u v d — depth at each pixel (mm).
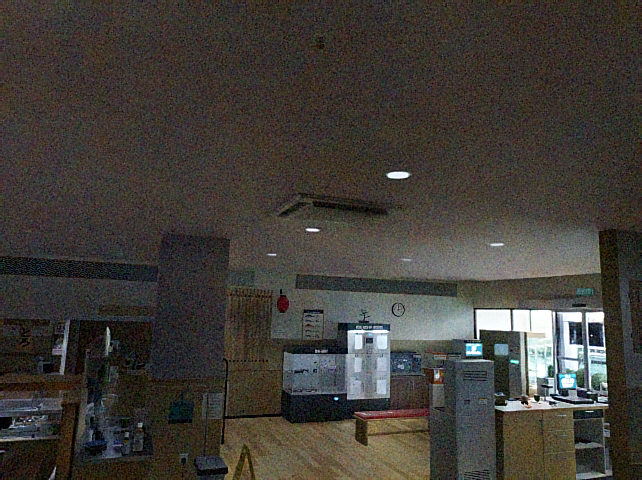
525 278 9469
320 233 4832
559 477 5548
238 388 8720
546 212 3542
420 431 7674
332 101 1788
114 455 3487
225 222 4386
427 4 1211
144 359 7516
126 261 8324
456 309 10713
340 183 2926
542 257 6164
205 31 1361
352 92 1710
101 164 2691
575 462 5664
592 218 3699
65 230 5184
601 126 1938
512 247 5369
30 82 1713
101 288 8123
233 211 3876
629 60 1441
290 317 9276
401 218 3939
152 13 1286
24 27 1371
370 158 2434
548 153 2275
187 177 2903
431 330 10402
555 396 6202
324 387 8972
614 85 1597
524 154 2300
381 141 2188
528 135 2059
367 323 9368
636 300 4045
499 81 1595
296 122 1999
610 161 2361
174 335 5070
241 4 1235
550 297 8851
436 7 1222
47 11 1292
